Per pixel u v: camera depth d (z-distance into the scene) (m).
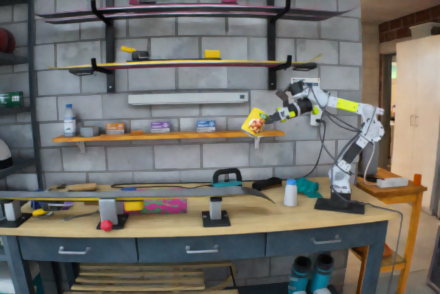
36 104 1.576
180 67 1.607
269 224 1.124
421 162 3.177
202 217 1.178
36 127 1.582
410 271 2.073
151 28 1.561
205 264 1.585
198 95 1.579
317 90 1.198
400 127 3.558
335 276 1.896
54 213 1.222
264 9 1.374
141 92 1.614
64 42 1.536
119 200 1.110
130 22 1.547
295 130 1.710
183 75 1.615
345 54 1.659
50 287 1.760
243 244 1.164
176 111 1.644
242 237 1.159
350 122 1.728
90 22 1.529
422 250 2.355
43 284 1.754
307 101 1.238
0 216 1.208
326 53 1.651
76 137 1.508
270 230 1.126
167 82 1.615
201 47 1.599
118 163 1.665
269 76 1.629
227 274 1.828
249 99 1.663
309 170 1.755
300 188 1.466
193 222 1.157
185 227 1.112
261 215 1.211
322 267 1.489
